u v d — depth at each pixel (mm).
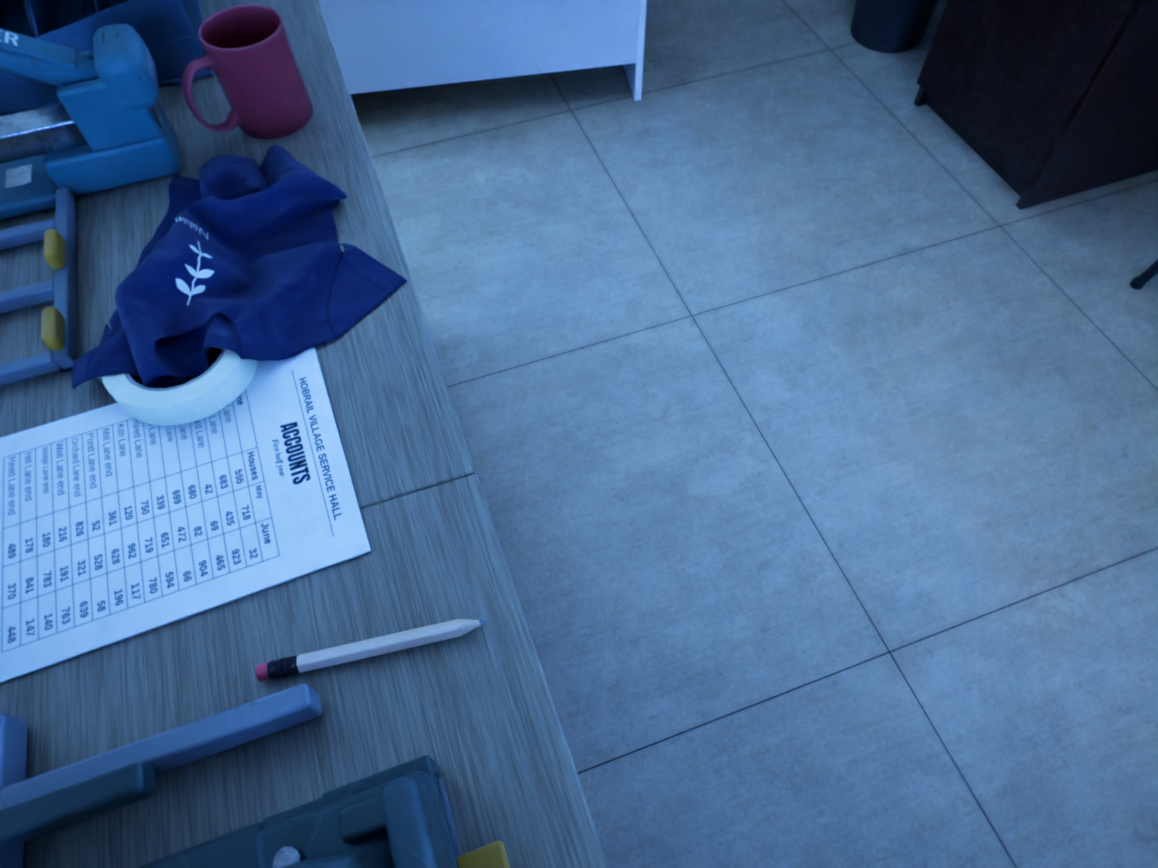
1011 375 1563
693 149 1970
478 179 1923
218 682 497
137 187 763
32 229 707
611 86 2124
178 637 513
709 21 2291
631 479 1449
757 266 1742
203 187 714
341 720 483
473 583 530
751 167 1928
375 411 610
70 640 511
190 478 577
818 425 1507
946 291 1690
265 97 762
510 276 1740
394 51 1875
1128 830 1117
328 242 693
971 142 1946
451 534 551
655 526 1395
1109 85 1572
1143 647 1260
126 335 605
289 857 376
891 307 1668
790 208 1844
